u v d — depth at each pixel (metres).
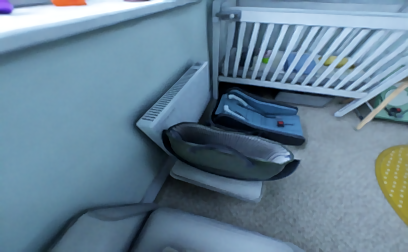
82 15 0.243
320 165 0.954
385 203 0.793
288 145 1.068
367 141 1.098
